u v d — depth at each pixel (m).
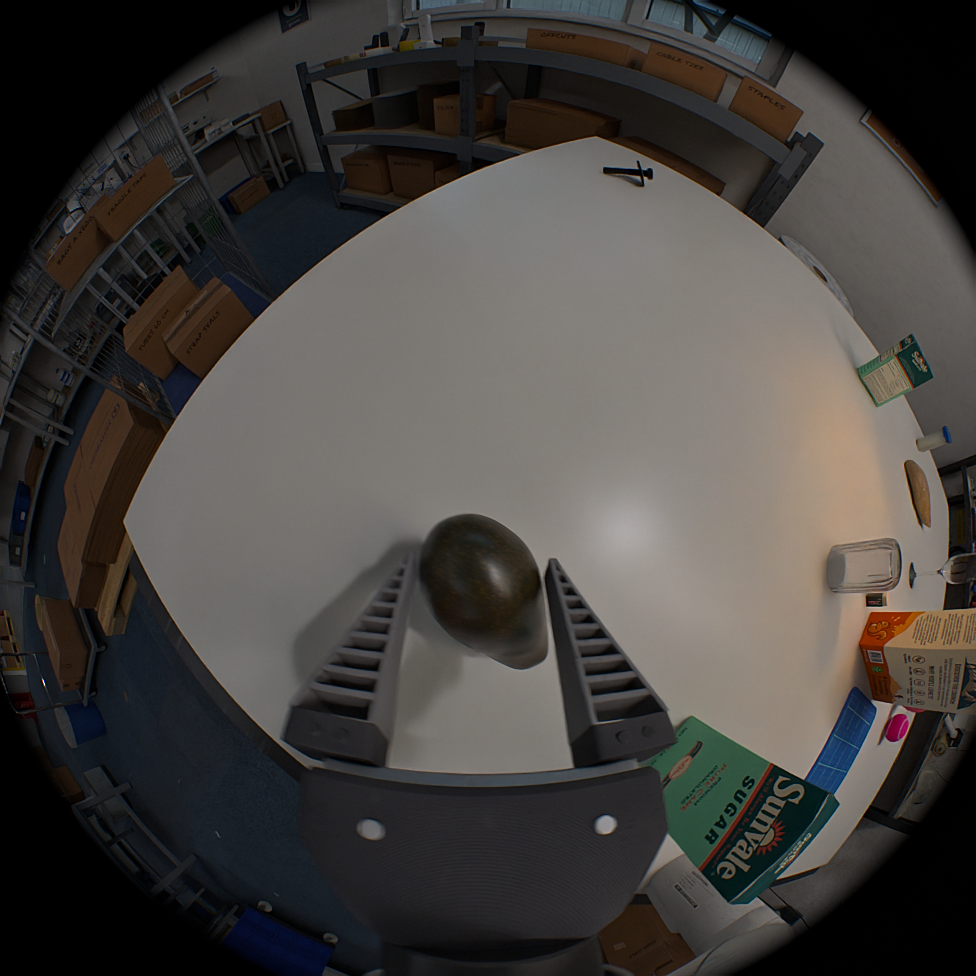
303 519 0.244
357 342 0.283
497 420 0.273
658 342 0.306
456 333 0.290
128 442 0.719
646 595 0.249
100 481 0.650
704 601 0.250
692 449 0.280
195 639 0.209
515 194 0.360
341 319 0.289
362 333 0.286
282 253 1.368
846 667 0.236
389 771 0.069
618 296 0.317
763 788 0.103
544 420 0.275
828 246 0.590
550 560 0.154
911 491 0.320
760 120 0.250
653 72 0.284
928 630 0.124
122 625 0.815
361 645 0.106
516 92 0.729
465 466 0.262
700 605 0.249
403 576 0.134
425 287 0.303
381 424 0.266
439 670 0.227
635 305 0.316
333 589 0.235
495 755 0.213
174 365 0.961
